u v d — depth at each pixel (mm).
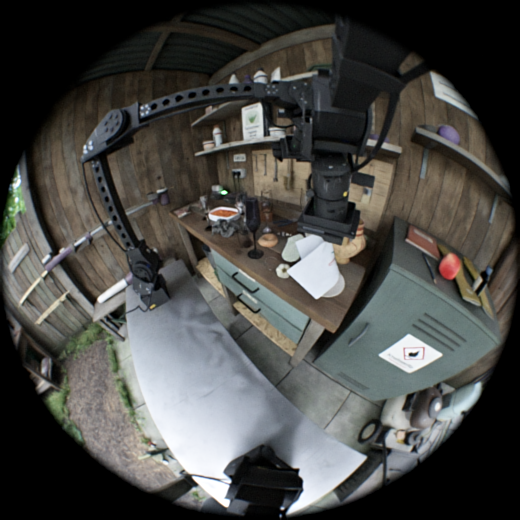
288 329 603
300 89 170
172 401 213
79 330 807
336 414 581
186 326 386
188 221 948
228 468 78
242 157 1061
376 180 518
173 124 828
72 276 628
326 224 228
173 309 431
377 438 263
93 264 807
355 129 94
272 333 985
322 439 142
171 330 371
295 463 102
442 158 213
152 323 383
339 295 427
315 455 111
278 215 926
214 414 205
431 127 139
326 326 377
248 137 762
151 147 819
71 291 600
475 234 186
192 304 449
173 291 493
